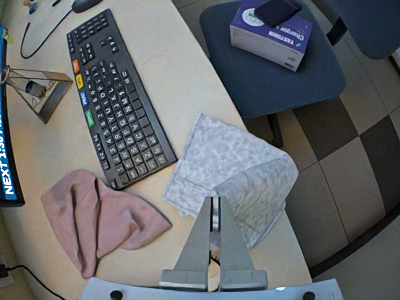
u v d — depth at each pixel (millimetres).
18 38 577
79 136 446
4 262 380
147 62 445
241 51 675
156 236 373
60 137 456
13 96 521
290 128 1088
